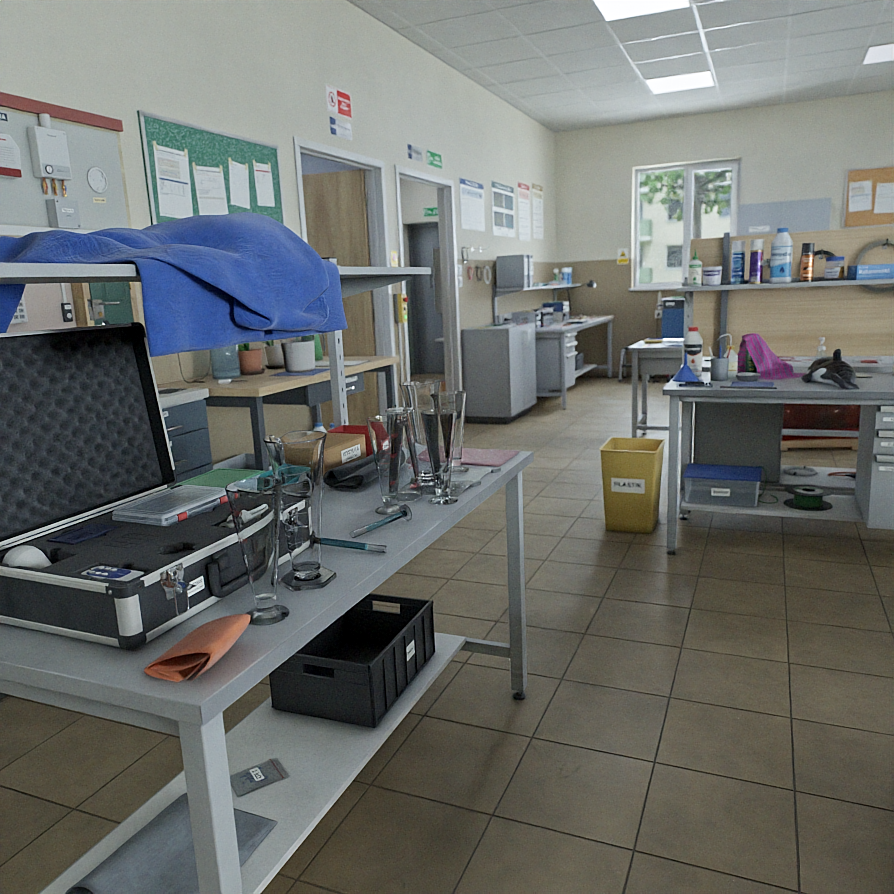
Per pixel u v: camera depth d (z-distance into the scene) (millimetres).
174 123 3371
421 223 10253
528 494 4454
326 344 5527
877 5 5231
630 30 5504
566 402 7321
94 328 1397
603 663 2462
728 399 3161
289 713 1920
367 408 5540
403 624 2202
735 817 1742
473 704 2256
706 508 3461
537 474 4905
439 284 6651
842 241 3498
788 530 3640
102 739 2165
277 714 1918
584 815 1770
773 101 8037
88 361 1419
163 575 1069
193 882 1374
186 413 3039
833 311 3572
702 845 1662
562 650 2560
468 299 6783
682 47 5975
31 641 1086
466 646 2309
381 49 5113
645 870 1599
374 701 1818
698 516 3910
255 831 1498
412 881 1597
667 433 5995
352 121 4803
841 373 3047
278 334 1471
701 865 1606
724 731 2069
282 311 1397
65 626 1078
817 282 3237
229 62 3709
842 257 3275
